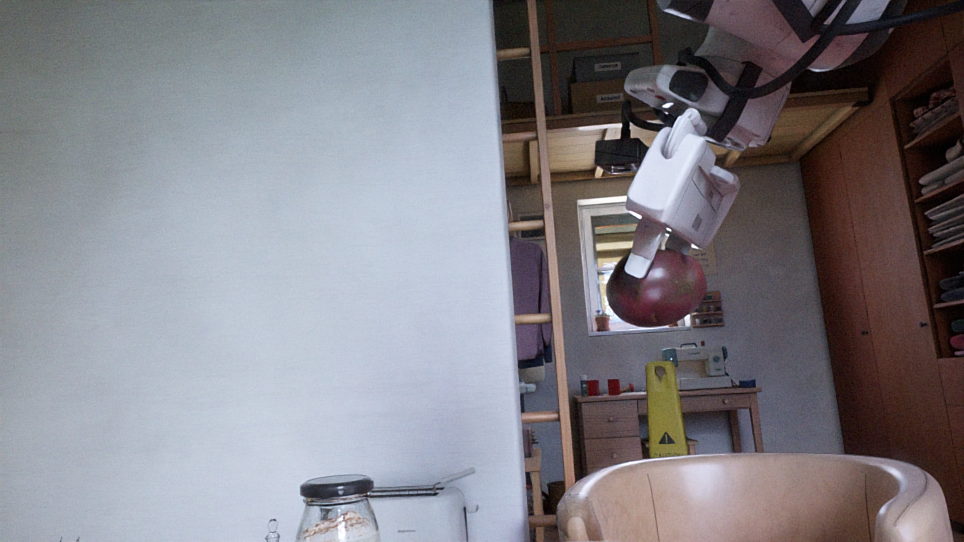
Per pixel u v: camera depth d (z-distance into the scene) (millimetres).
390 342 1551
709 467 1564
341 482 614
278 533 1497
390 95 1664
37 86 1761
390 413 1522
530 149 4058
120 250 1655
